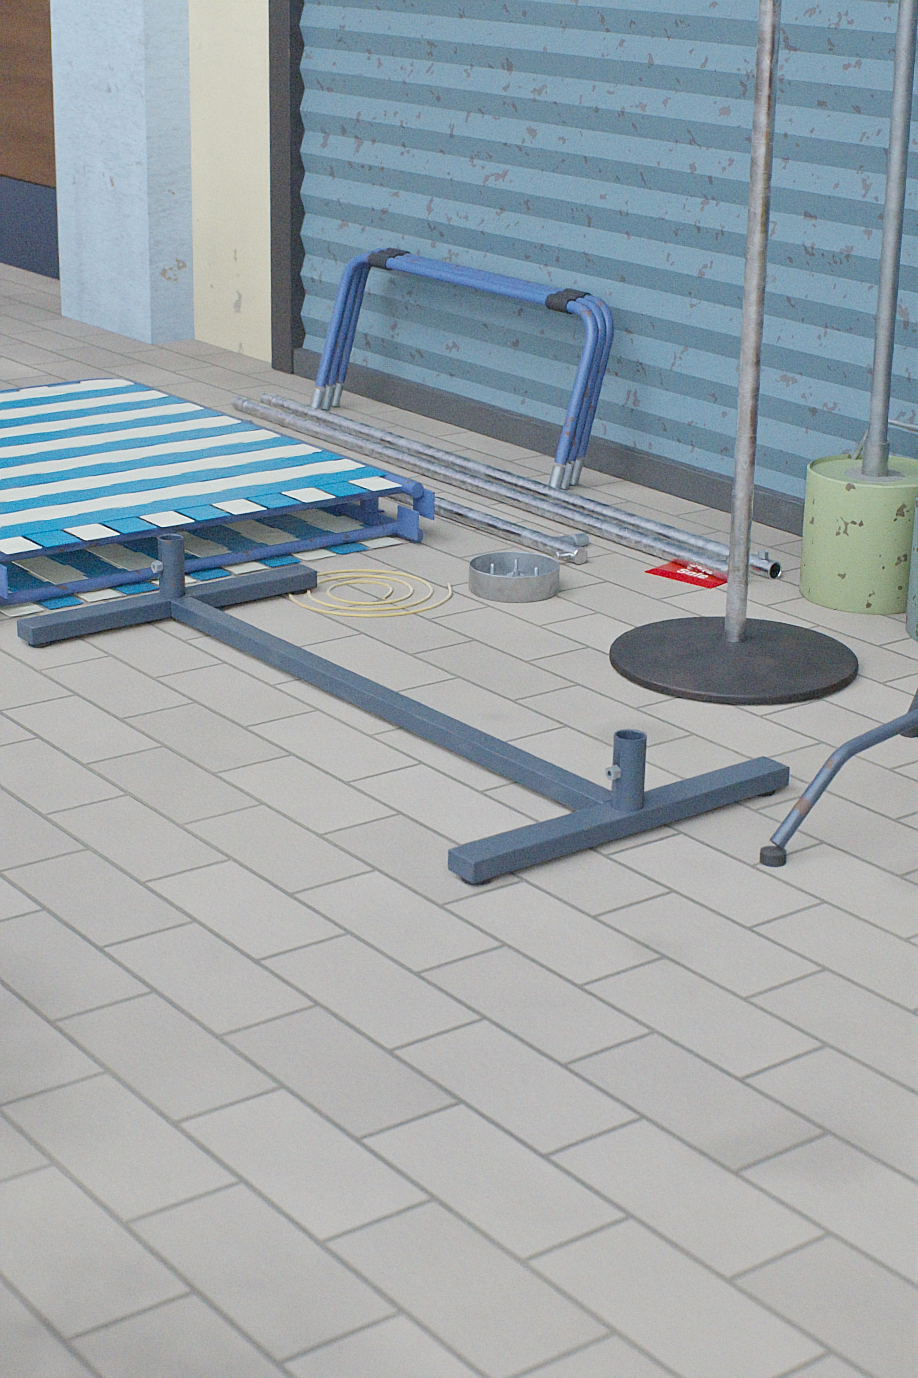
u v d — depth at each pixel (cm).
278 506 312.3
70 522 302.7
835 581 299.7
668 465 354.0
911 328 312.0
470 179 382.8
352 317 405.0
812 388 329.8
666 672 271.3
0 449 339.7
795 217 326.4
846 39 311.4
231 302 451.6
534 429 378.7
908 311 311.9
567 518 335.8
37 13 576.1
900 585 298.6
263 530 331.3
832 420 327.3
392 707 255.8
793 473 336.6
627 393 362.1
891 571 297.5
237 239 445.4
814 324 327.5
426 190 394.3
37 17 576.5
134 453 338.5
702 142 338.3
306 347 432.8
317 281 425.1
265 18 423.3
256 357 448.0
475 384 394.1
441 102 386.2
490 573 306.9
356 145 408.2
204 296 459.3
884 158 310.2
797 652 277.3
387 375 411.0
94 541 299.0
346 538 323.5
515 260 379.0
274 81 419.5
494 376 388.3
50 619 282.3
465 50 377.7
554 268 371.4
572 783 234.5
